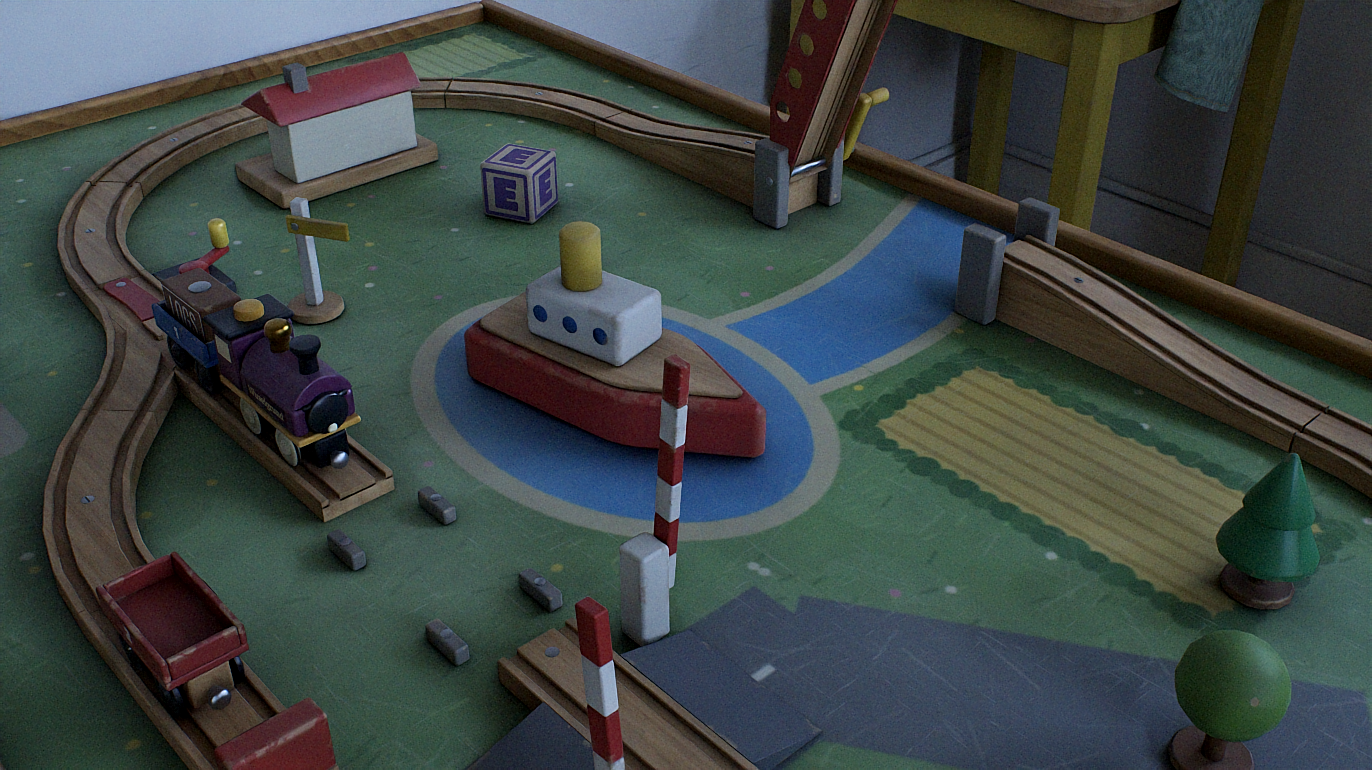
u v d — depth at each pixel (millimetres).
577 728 544
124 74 1134
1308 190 1681
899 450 724
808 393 771
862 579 638
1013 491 695
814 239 931
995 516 678
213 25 1169
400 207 972
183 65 1165
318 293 839
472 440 732
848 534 666
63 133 1085
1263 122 1607
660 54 1533
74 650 598
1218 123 1737
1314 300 1710
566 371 727
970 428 742
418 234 937
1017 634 607
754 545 658
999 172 1956
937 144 1970
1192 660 519
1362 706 571
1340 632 608
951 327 832
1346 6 1568
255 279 882
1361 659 594
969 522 673
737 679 580
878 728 560
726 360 800
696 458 718
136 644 543
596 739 439
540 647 583
